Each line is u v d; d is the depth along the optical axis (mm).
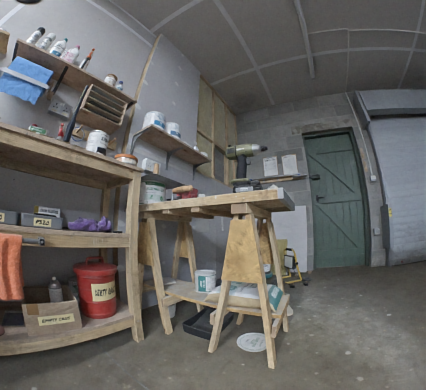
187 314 1046
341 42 1210
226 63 1879
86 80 725
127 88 1143
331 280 1517
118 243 688
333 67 1641
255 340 712
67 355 386
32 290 435
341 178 2152
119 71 1055
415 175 1378
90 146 636
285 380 397
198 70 1989
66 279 698
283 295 791
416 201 1345
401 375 171
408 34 589
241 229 649
